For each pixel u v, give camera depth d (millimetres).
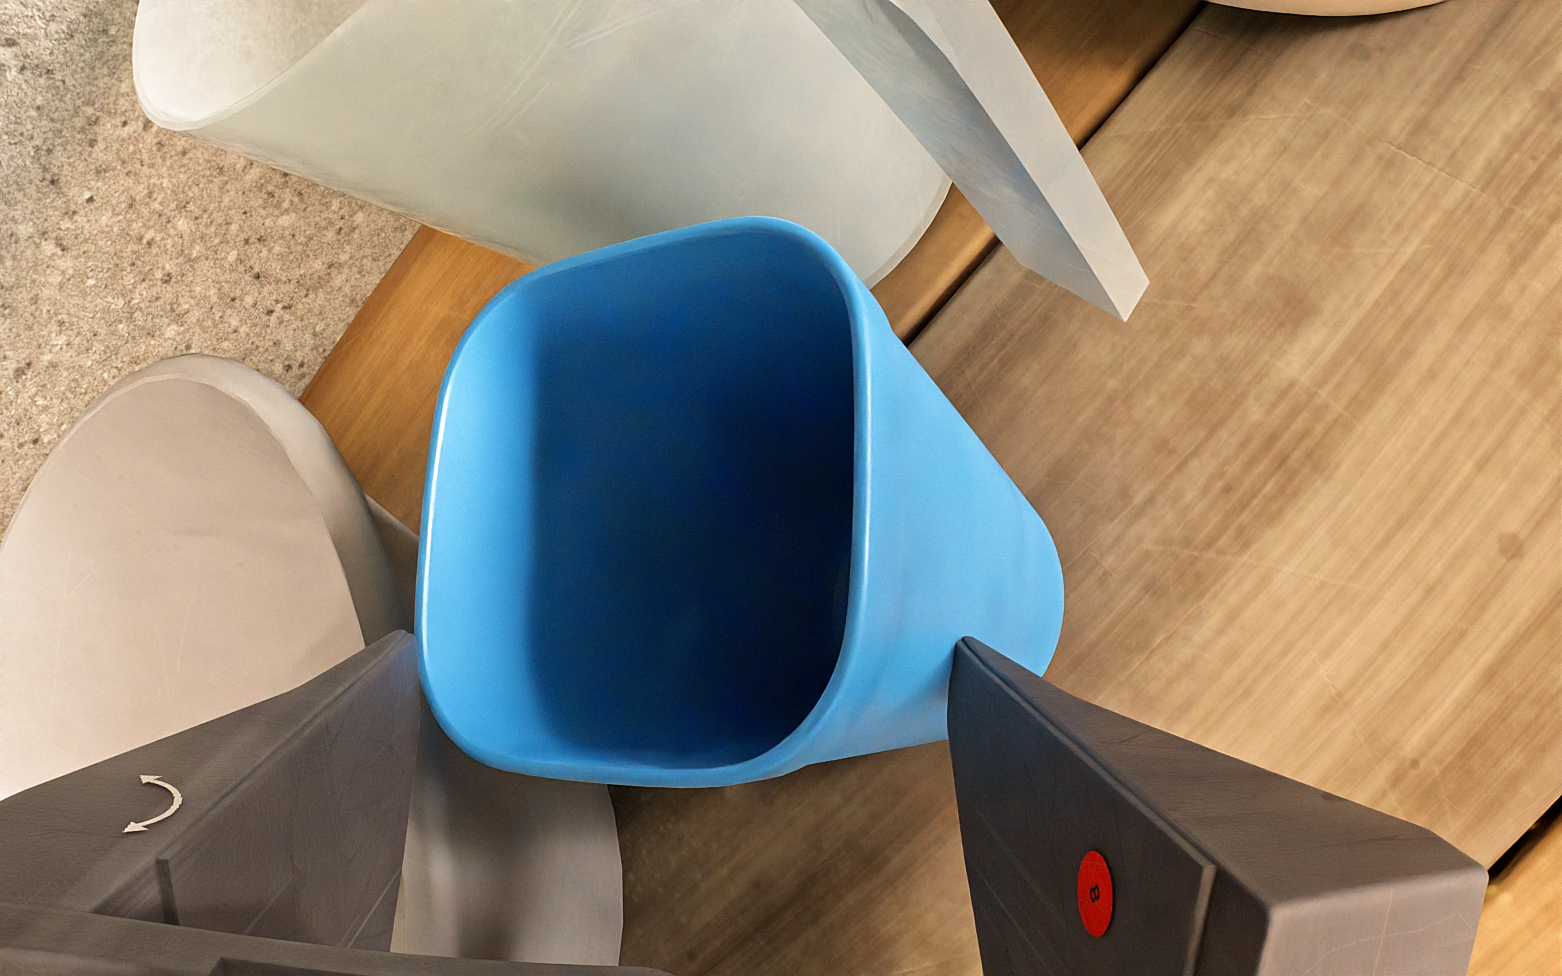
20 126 227
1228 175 200
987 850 122
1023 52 230
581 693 158
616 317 153
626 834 238
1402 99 183
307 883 95
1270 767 174
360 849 110
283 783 91
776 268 136
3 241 243
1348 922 66
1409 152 181
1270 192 195
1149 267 205
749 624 199
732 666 191
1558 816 148
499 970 59
